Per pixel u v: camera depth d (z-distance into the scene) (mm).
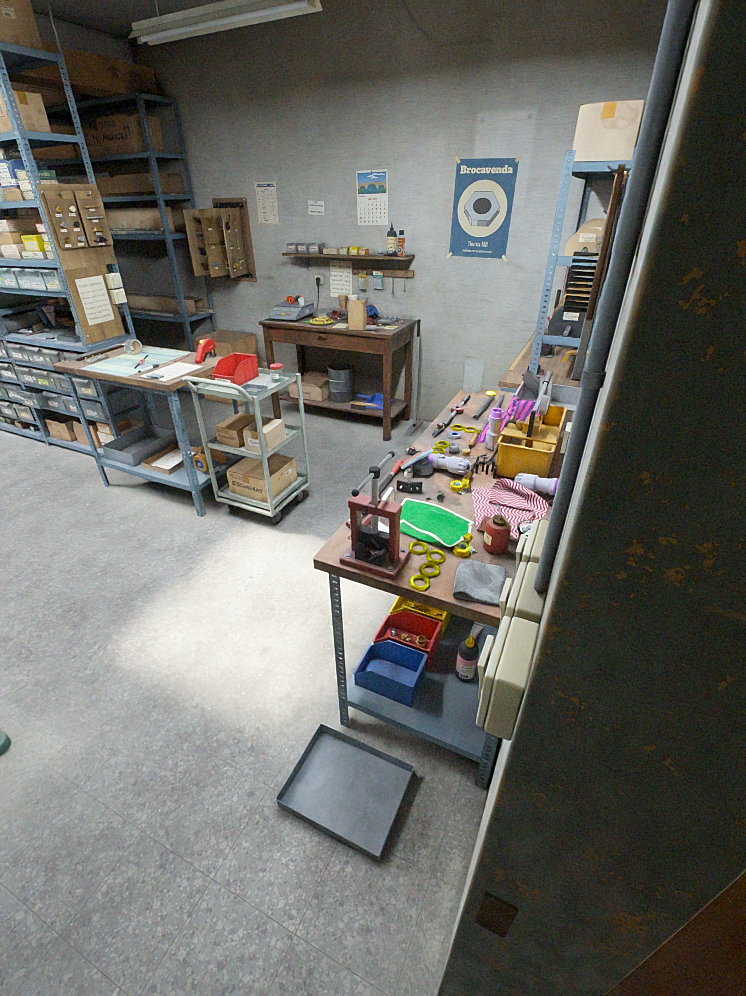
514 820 378
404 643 1783
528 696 298
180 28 2561
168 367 2750
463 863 1428
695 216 151
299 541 2800
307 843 1480
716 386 172
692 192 148
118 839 1491
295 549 2736
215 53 3477
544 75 2751
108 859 1444
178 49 3576
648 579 222
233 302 4536
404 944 1269
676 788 282
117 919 1319
